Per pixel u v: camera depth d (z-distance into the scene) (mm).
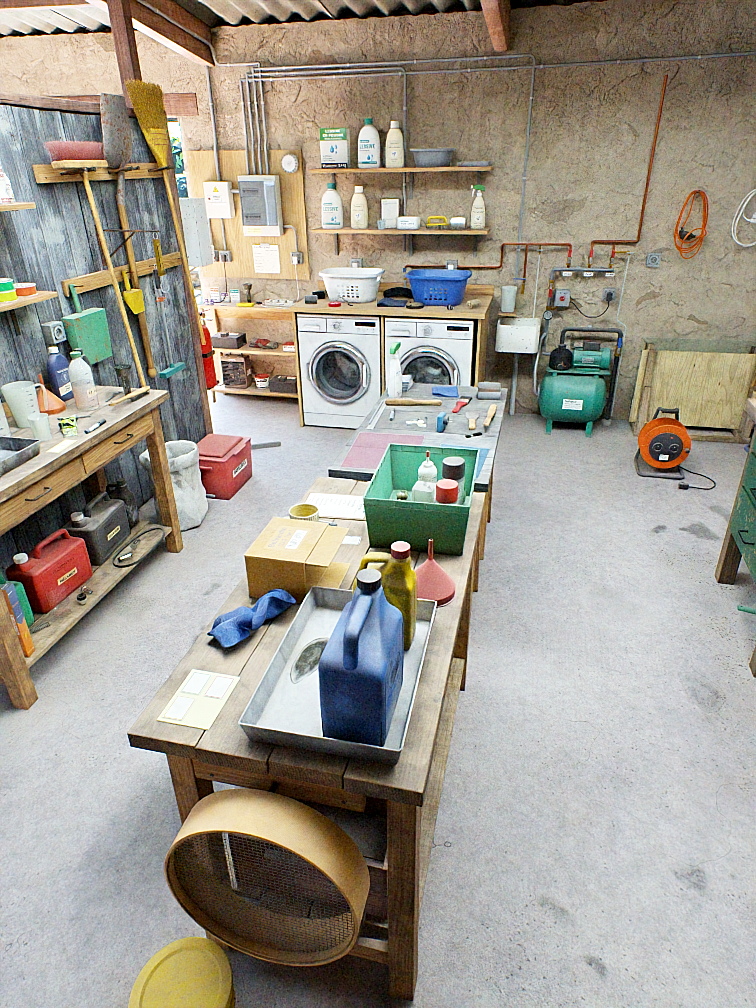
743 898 1792
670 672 2556
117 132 3130
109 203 3296
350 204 4739
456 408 2966
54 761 2224
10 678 2367
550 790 2091
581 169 4296
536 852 1908
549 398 4604
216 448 3869
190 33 4191
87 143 2933
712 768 2160
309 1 4112
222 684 1406
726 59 3877
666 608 2913
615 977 1625
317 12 4278
